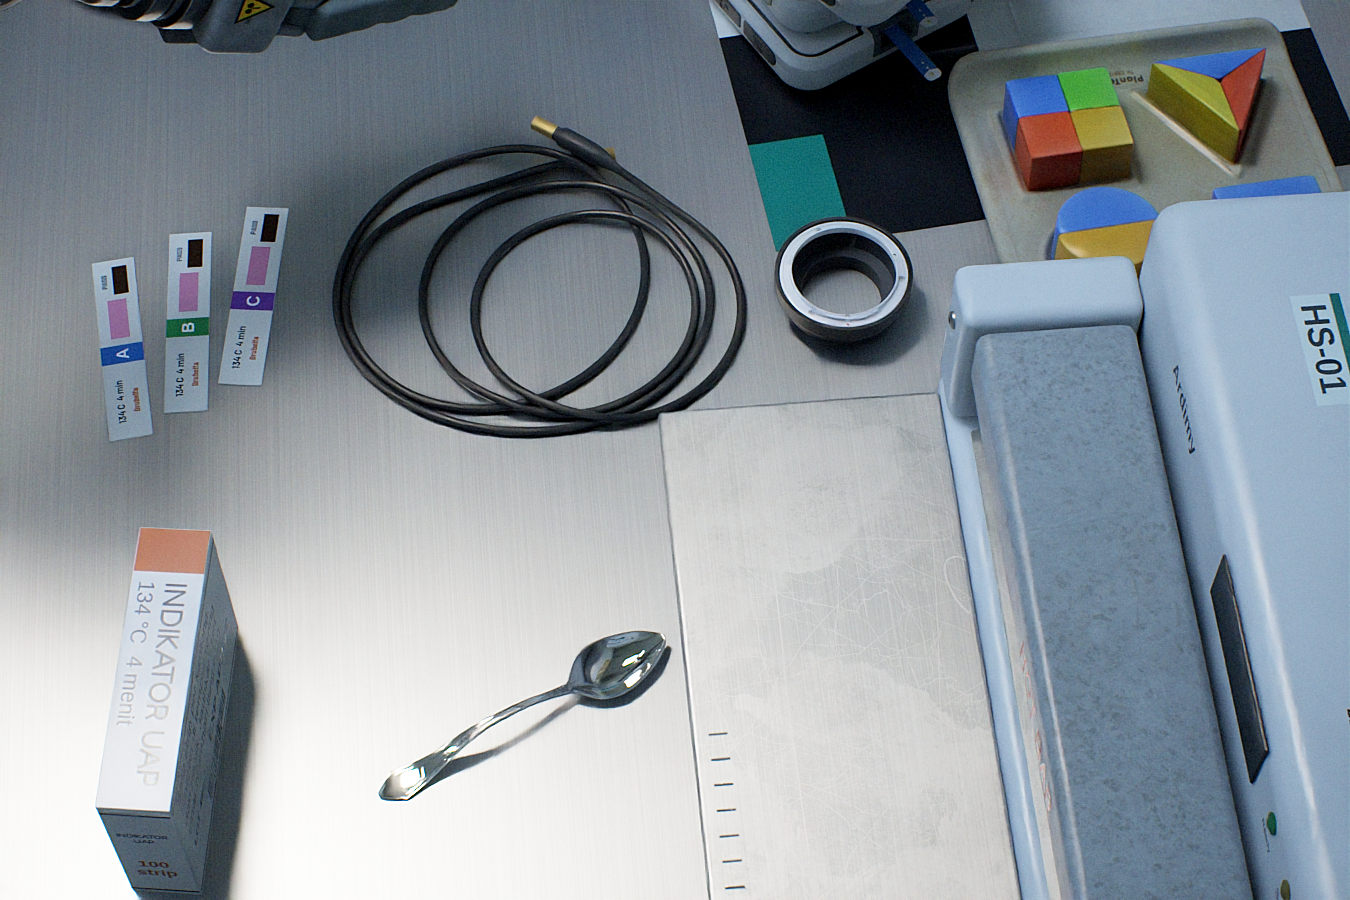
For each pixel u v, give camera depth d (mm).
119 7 1134
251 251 1273
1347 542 977
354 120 1315
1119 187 1278
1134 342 1073
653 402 1231
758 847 1043
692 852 1117
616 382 1237
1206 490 1006
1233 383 1012
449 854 1116
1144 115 1306
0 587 1180
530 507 1202
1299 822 923
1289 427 1002
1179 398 1037
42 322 1253
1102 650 1001
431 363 1242
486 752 1140
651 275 1268
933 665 1084
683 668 1161
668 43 1341
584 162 1290
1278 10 1356
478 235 1279
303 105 1320
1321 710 941
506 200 1290
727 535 1115
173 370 1238
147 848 1066
